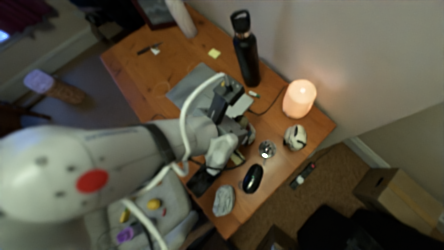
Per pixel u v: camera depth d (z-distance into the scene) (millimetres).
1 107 1074
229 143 224
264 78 576
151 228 148
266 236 1000
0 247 78
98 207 98
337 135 603
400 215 807
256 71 479
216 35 654
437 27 180
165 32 675
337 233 684
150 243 153
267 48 535
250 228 1074
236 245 1042
